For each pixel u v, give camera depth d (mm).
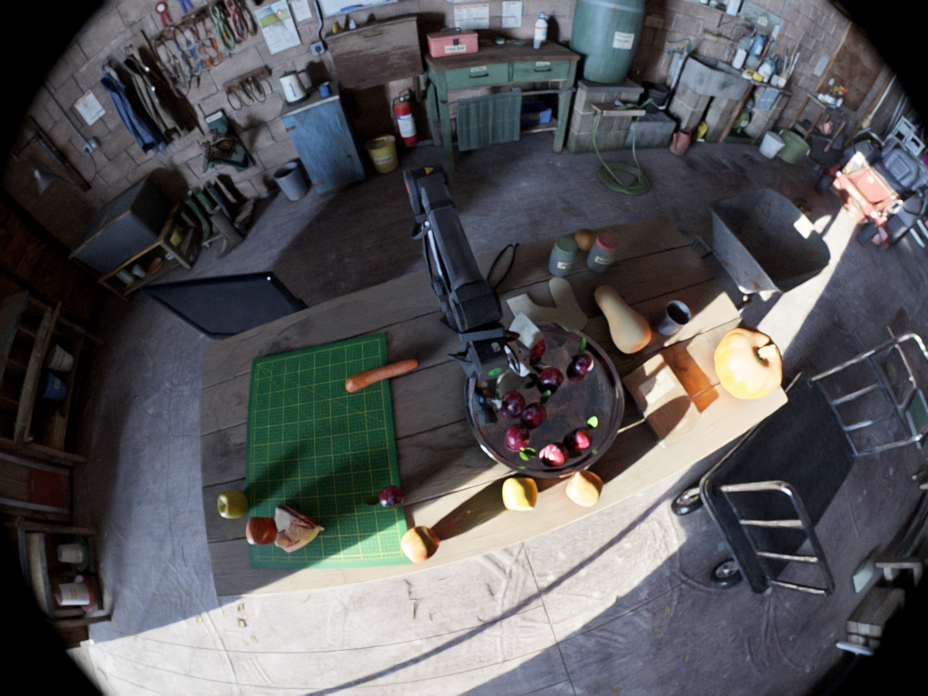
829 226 2107
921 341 547
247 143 1926
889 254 1976
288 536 552
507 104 1855
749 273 1251
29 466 934
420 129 2407
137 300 2045
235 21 1109
